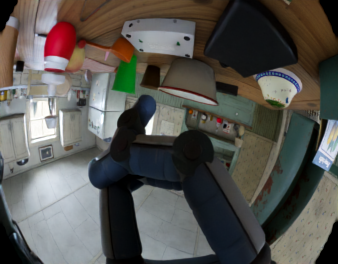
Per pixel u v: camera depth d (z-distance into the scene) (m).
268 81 0.135
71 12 0.069
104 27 0.138
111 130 2.261
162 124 2.283
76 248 0.590
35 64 0.217
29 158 0.907
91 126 2.147
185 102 1.608
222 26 0.079
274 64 0.076
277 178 0.101
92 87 2.020
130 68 0.282
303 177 0.077
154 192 2.250
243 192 1.817
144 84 0.364
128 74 0.281
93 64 0.407
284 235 0.431
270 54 0.070
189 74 0.227
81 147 2.645
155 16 0.115
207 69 0.233
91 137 3.003
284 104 0.121
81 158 2.368
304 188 0.065
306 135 0.053
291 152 0.081
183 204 2.078
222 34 0.090
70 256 0.430
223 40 0.100
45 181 1.069
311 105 0.085
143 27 0.125
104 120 2.001
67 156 2.128
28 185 0.624
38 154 1.195
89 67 0.456
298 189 0.083
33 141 1.055
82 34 0.144
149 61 0.326
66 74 0.191
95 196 1.581
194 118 1.910
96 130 2.080
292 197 0.093
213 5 0.073
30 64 0.182
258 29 0.055
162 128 2.295
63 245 0.482
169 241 1.249
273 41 0.052
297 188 0.087
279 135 1.300
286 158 0.091
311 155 0.066
